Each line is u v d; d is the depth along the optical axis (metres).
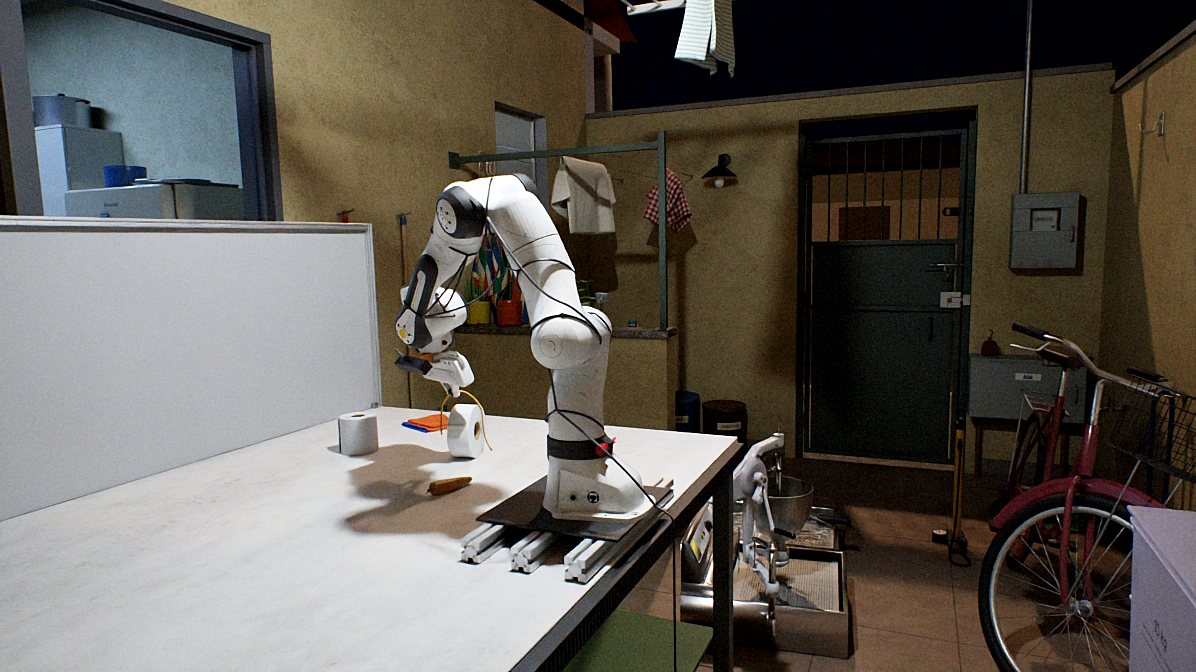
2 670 1.016
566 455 1.421
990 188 4.152
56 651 1.061
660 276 3.271
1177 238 2.865
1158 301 3.069
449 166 3.591
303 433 2.295
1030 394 4.036
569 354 1.332
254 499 1.694
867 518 3.709
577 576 1.242
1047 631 2.617
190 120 3.813
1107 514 2.142
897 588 2.963
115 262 1.798
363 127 3.034
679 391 4.963
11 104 1.802
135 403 1.853
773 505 2.646
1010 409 4.082
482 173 3.867
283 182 2.661
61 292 1.688
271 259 2.221
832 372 4.641
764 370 4.772
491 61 3.917
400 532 1.478
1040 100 4.010
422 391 3.446
